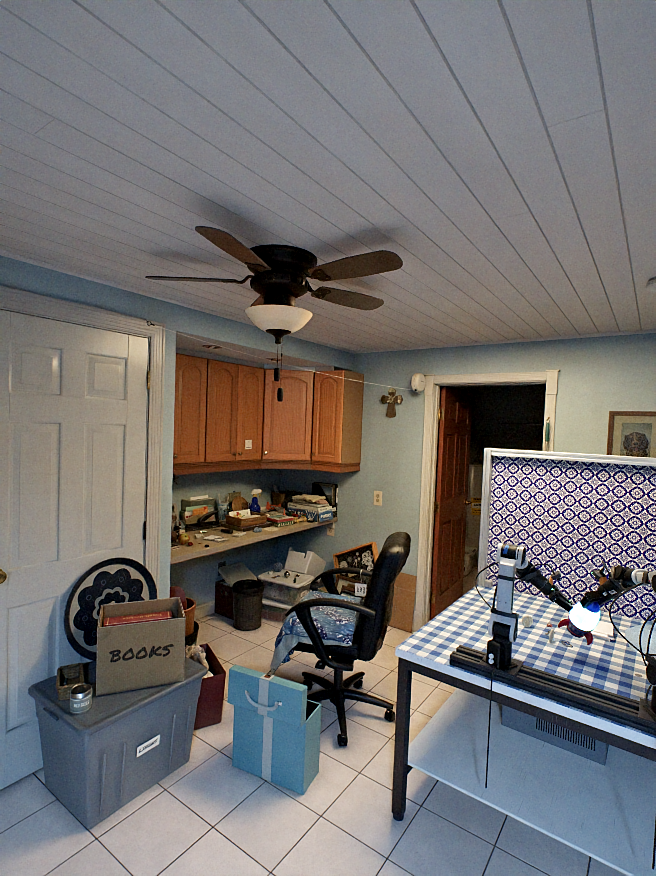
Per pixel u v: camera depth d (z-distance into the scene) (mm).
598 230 1505
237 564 4140
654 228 1474
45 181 1325
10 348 1950
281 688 2033
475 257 1779
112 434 2336
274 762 2113
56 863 1701
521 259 1783
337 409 3815
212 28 788
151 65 875
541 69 850
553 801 1777
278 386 3908
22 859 1711
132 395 2410
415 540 3779
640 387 2891
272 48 825
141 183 1316
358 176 1239
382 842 1838
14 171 1277
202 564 3874
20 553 2024
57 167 1248
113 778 1900
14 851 1741
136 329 2394
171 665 2089
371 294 2326
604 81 872
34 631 2088
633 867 1517
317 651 2382
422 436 3735
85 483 2247
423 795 2082
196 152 1154
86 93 958
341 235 1622
